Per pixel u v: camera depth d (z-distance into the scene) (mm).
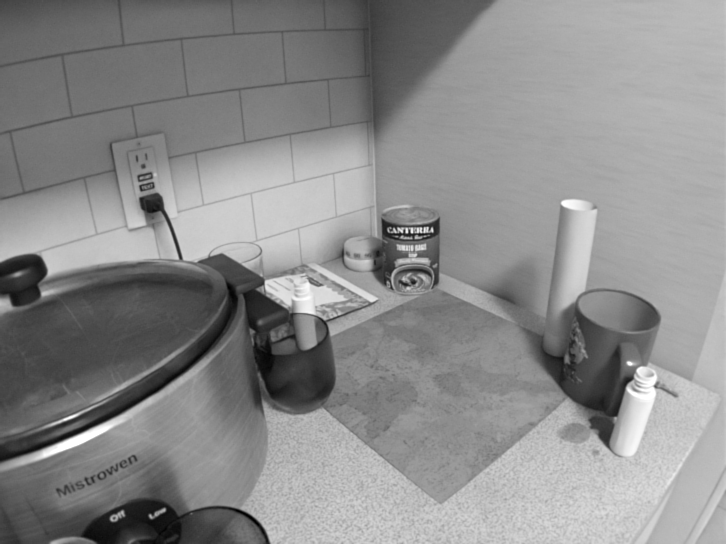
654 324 473
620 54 481
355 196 854
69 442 248
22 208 525
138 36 547
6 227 519
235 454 363
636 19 452
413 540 367
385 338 633
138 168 599
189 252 690
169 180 633
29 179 521
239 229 731
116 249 619
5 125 483
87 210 579
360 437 475
